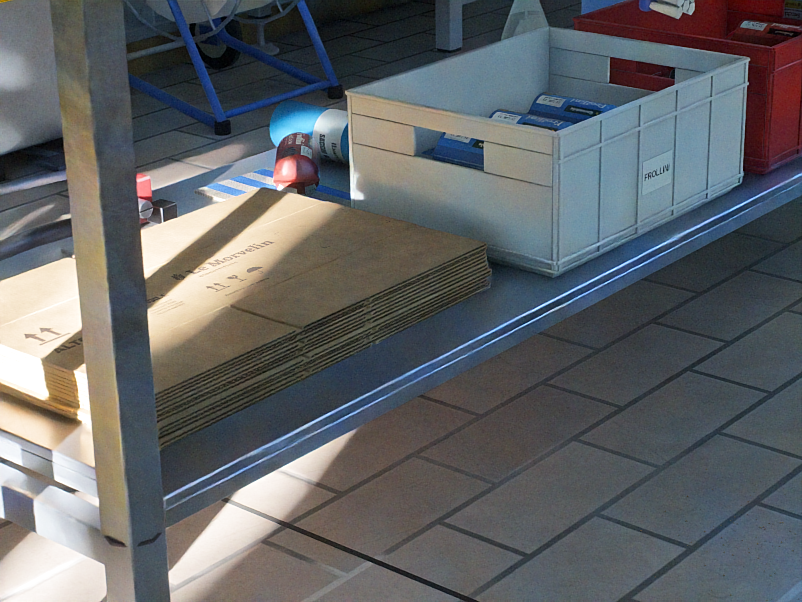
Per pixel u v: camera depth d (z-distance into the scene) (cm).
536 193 192.7
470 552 188.1
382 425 217.3
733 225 217.4
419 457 209.0
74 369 161.8
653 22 253.6
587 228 197.2
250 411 165.5
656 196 207.2
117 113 136.2
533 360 234.6
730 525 192.3
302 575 184.5
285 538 191.8
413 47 398.4
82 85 134.0
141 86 347.6
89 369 144.4
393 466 207.0
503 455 209.0
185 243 192.7
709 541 189.1
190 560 187.9
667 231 209.3
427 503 198.4
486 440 212.8
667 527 192.1
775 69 222.1
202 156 324.1
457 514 195.9
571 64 233.4
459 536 191.3
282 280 181.6
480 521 194.3
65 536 155.0
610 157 197.6
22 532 194.4
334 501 199.3
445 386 227.6
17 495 158.0
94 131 134.9
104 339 141.9
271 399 167.9
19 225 290.4
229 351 164.8
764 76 222.8
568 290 192.3
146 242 193.3
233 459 156.4
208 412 162.8
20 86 310.5
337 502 199.1
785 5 270.6
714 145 215.0
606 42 228.7
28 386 167.5
